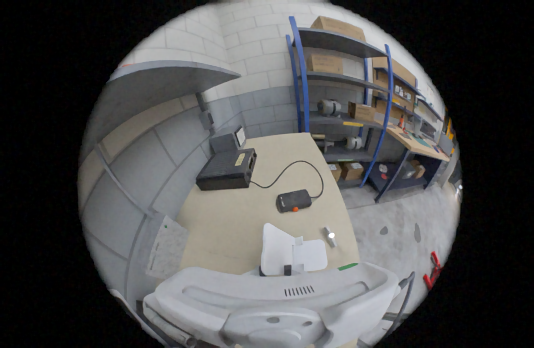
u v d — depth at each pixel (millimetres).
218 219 313
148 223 213
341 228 232
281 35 415
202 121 490
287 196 301
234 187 388
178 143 364
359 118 746
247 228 281
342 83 732
